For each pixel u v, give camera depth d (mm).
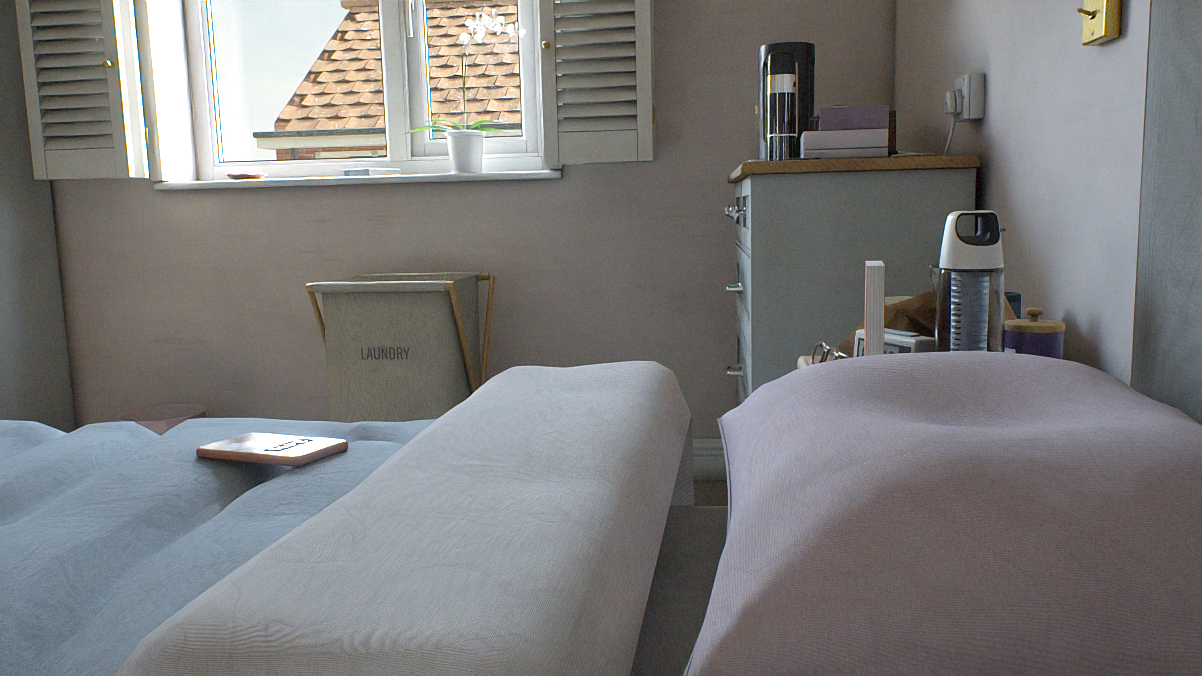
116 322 3106
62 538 781
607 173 2889
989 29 1869
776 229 1943
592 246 2924
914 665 505
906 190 1908
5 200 2839
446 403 2570
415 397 2574
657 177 2877
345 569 591
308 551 619
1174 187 979
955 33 2114
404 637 487
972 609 511
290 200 2994
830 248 1938
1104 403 784
